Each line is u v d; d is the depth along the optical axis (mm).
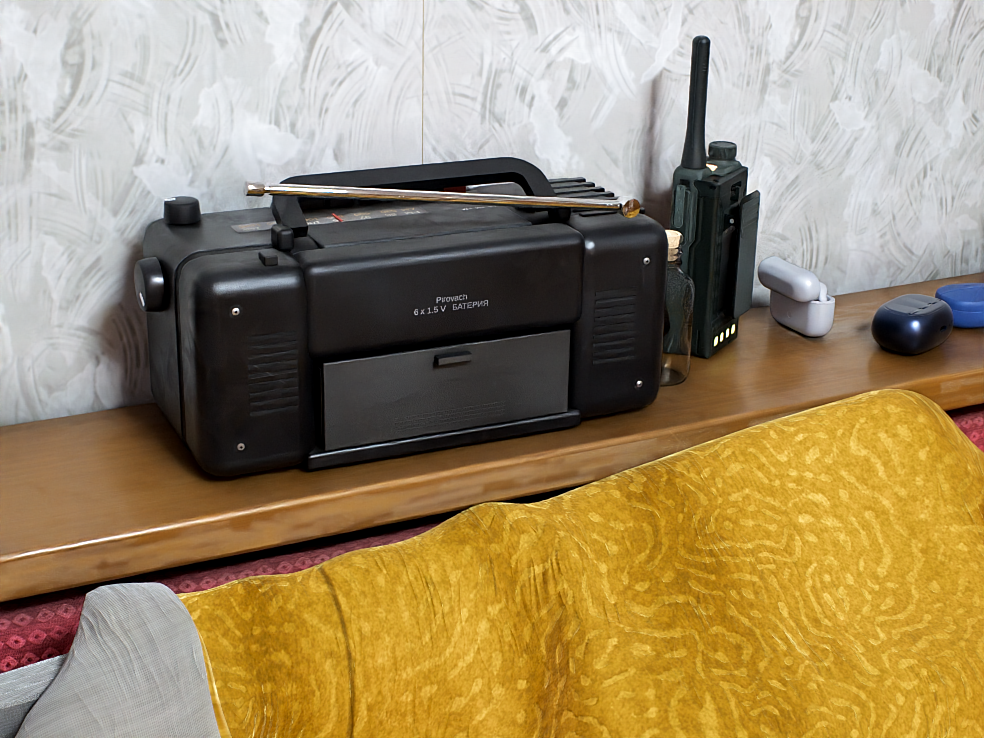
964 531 915
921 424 950
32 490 908
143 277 921
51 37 939
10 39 929
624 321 988
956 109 1273
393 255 911
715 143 1116
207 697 744
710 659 814
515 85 1088
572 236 955
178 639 760
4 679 776
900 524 918
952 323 1151
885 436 941
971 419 1162
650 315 995
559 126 1115
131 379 1033
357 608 814
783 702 799
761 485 910
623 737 778
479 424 969
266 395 903
